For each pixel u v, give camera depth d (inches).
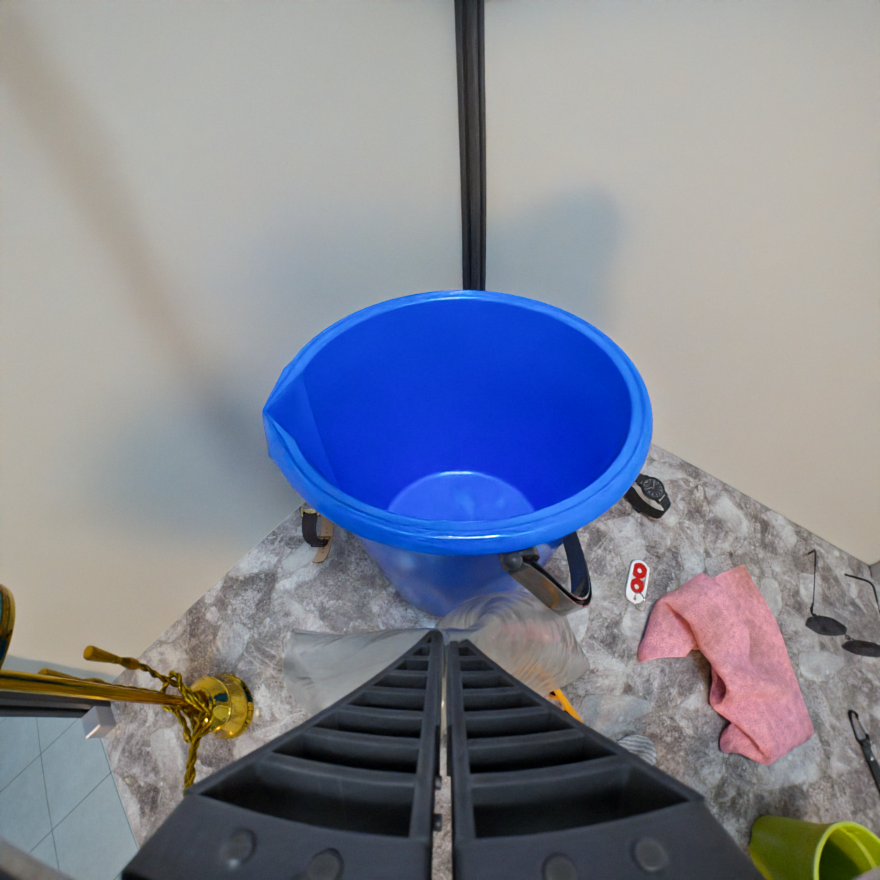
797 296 9.26
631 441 6.87
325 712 2.26
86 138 4.16
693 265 12.15
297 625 13.63
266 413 8.31
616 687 10.82
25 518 6.18
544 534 5.51
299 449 7.28
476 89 11.56
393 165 12.41
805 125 5.67
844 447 10.42
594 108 10.01
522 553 5.60
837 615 10.10
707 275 11.94
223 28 4.75
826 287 8.14
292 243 11.09
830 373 9.63
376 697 2.73
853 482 10.64
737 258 10.40
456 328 13.28
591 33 7.68
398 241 15.32
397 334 12.84
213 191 7.59
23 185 3.67
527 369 13.41
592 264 15.92
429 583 9.34
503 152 14.29
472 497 18.06
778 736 6.92
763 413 13.37
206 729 7.82
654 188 11.04
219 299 9.88
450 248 18.64
